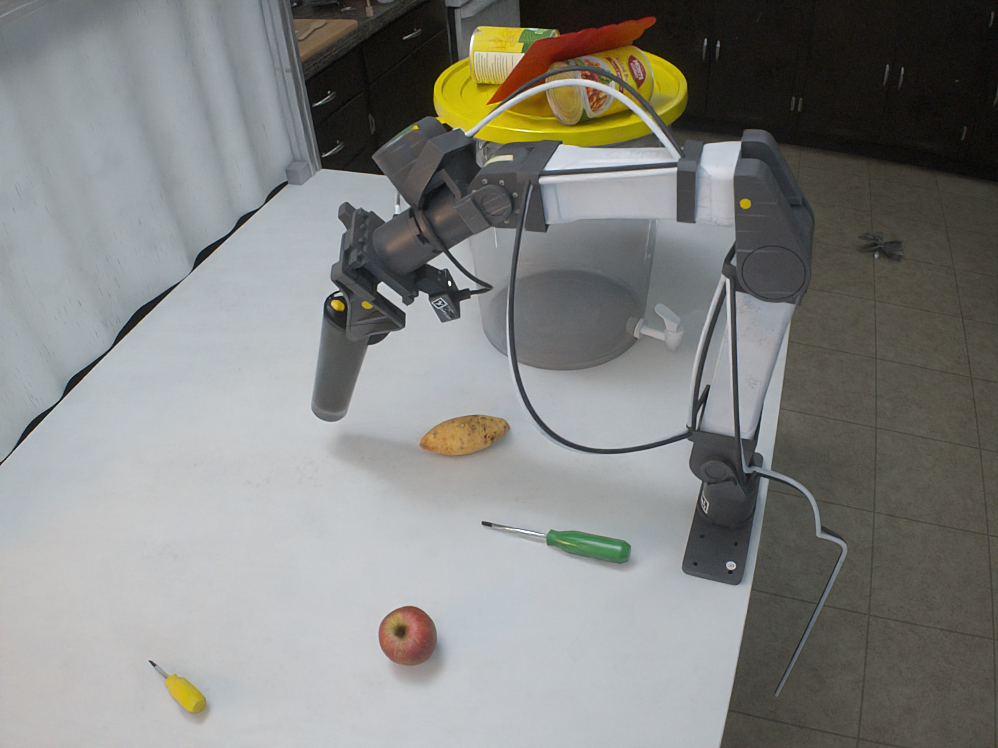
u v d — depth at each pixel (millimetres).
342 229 1446
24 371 1057
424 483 975
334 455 1017
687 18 3060
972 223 2814
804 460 1973
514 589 853
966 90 2810
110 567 889
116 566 890
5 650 797
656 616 817
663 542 889
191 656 798
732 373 657
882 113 3015
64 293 1108
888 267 2604
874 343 2304
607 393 1081
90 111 1076
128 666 787
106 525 939
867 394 2140
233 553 903
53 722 732
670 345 1111
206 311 1275
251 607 846
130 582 872
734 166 608
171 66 1215
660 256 1327
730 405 772
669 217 660
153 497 973
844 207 2917
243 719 743
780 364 1107
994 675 1469
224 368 1161
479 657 792
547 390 1091
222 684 773
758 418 780
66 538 923
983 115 2845
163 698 759
